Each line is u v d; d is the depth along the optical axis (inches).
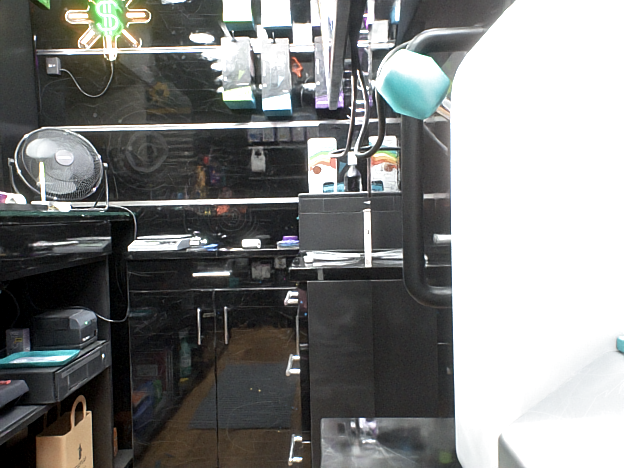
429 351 16.54
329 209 46.57
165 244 68.89
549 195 5.06
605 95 5.00
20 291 70.06
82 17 75.21
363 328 36.01
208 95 76.11
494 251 5.25
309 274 35.94
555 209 5.06
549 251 5.08
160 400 70.00
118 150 76.87
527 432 4.90
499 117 5.12
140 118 76.55
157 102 76.37
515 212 5.10
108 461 68.59
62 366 56.04
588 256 5.07
